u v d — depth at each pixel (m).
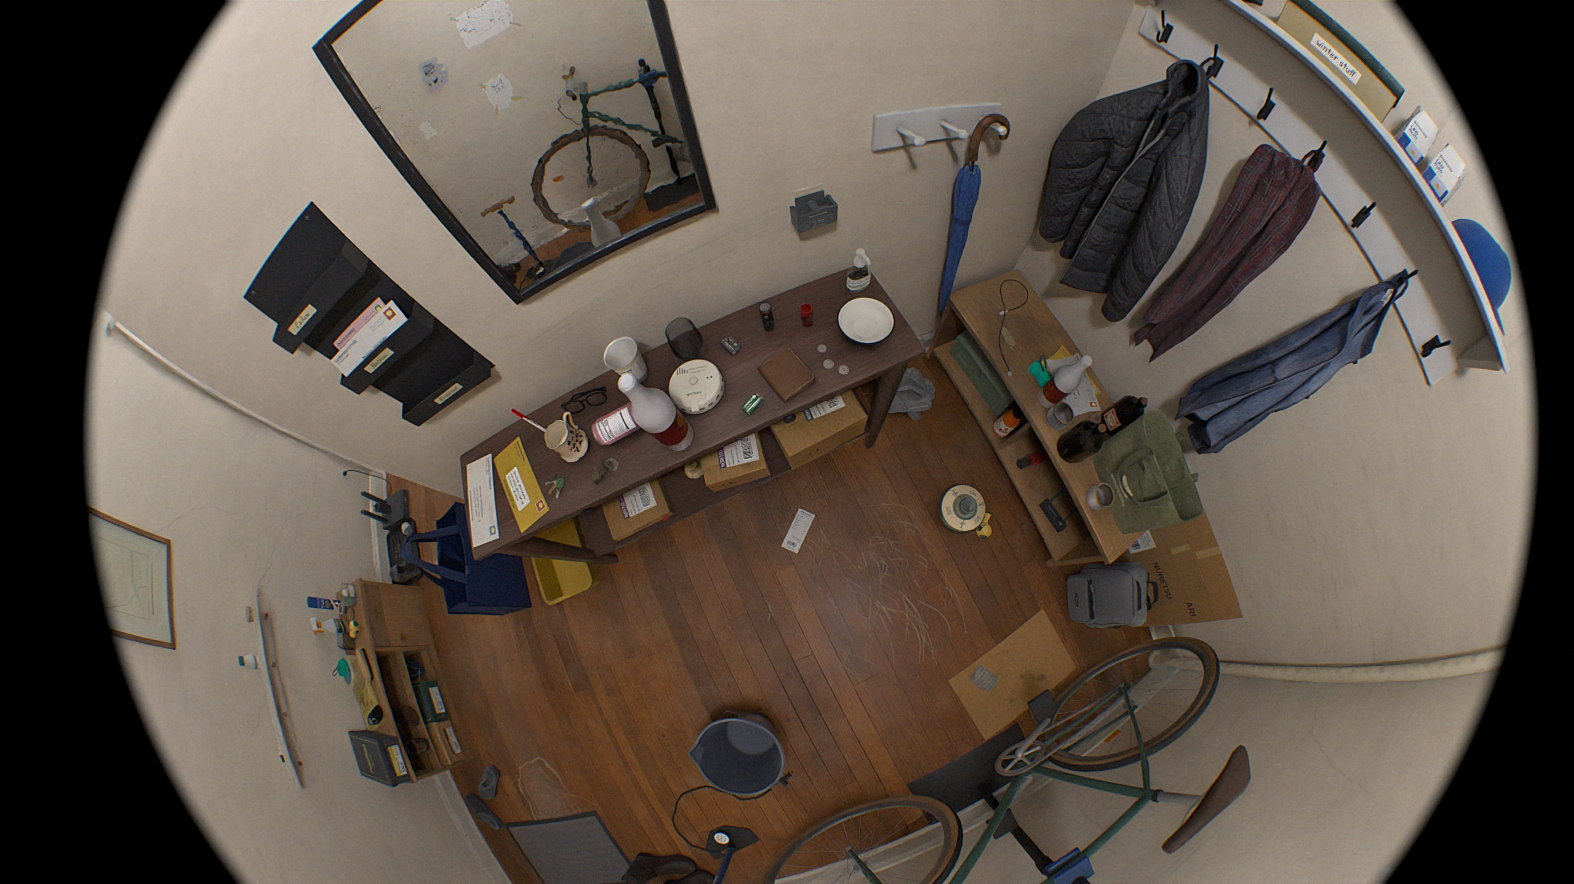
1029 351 1.348
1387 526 0.289
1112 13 0.469
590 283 0.772
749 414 0.921
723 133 0.610
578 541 1.504
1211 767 0.589
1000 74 0.647
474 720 1.307
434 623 1.471
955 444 1.722
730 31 0.432
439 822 0.879
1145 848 0.498
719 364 0.977
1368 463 0.357
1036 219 1.267
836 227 0.965
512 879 0.948
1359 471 0.388
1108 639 1.391
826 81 0.580
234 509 0.540
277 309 0.291
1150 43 0.481
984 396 1.675
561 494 0.880
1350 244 0.277
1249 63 0.275
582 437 0.891
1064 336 1.368
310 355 0.416
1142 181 0.707
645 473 0.892
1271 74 0.242
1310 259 0.406
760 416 0.928
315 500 1.128
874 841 1.157
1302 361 0.463
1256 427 0.730
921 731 1.331
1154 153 0.630
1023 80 0.672
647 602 1.539
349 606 1.043
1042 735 1.047
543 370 0.914
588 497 0.876
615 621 1.511
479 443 0.996
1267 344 0.622
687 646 1.478
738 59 0.485
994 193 1.056
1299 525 0.611
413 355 0.622
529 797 1.184
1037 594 1.490
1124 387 1.239
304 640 0.746
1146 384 1.130
